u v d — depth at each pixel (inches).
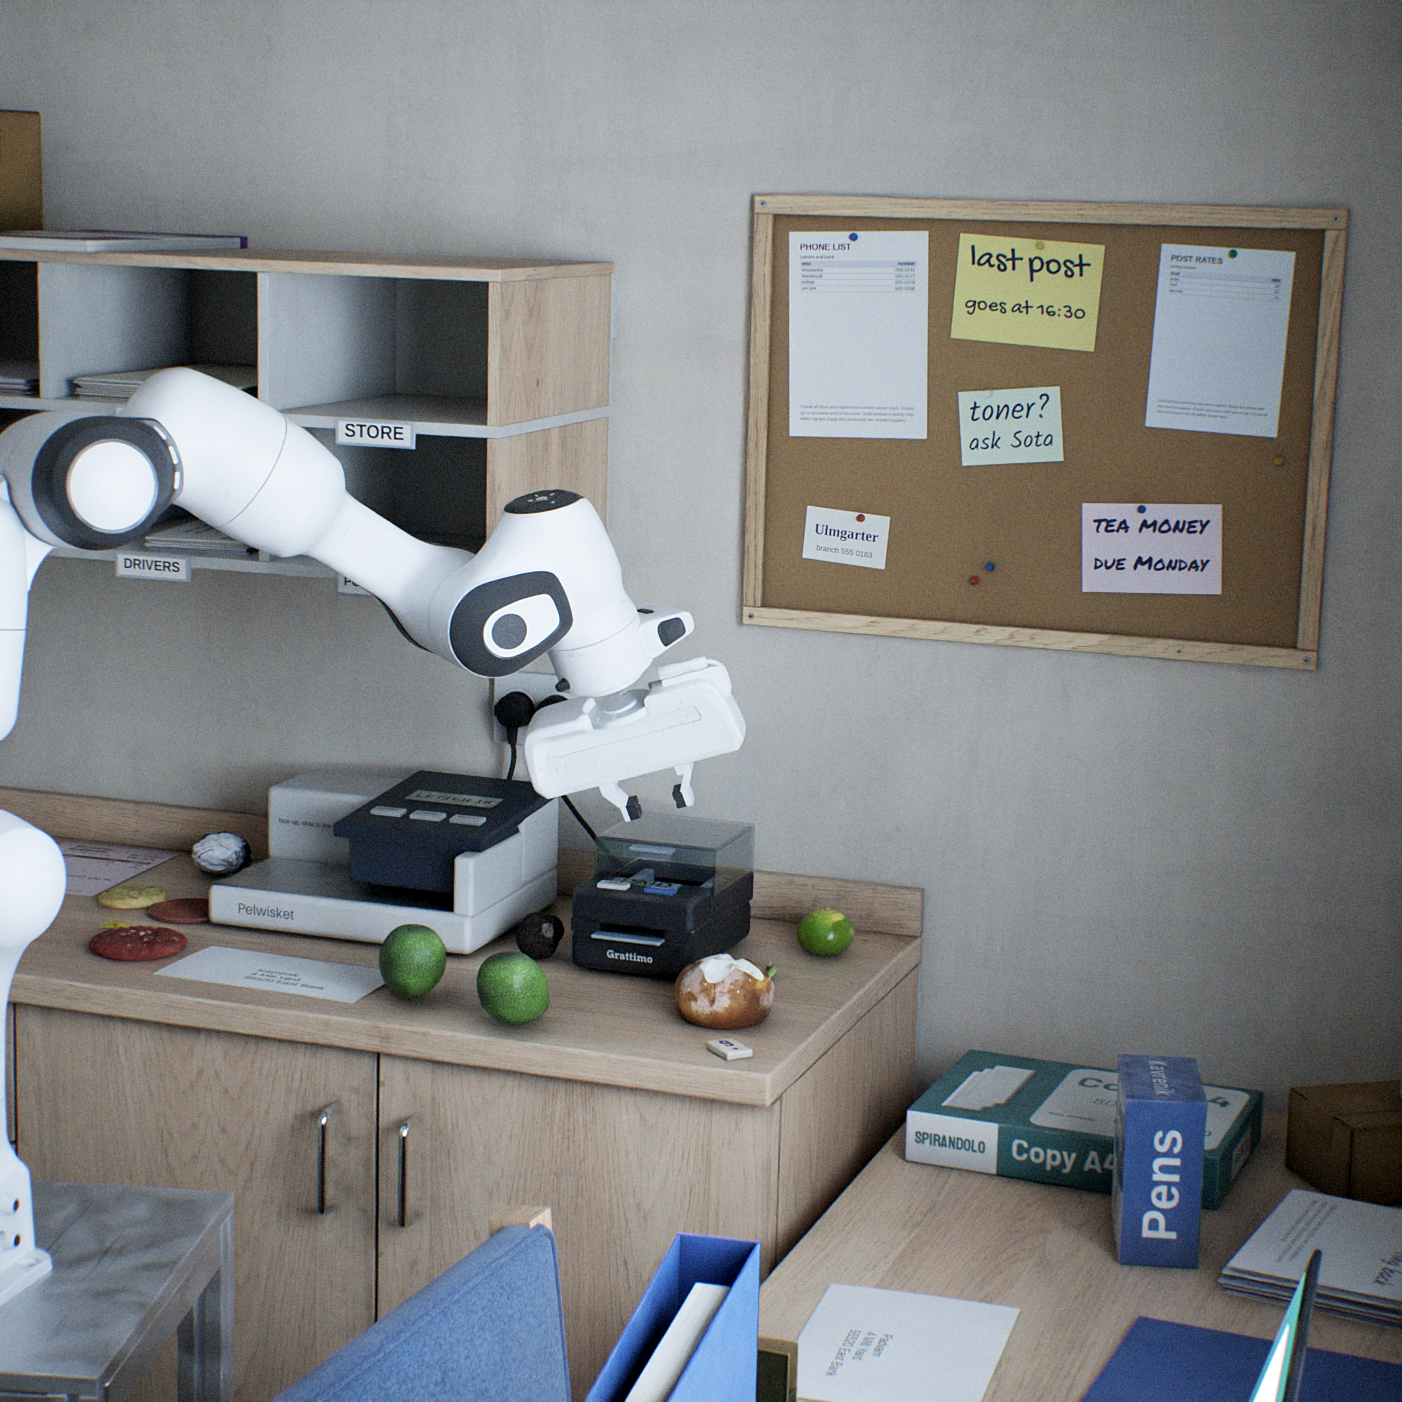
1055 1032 118.00
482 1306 77.52
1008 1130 105.79
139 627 129.74
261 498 91.60
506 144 119.93
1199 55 109.73
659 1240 103.13
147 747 130.62
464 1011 106.28
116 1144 110.43
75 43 126.04
